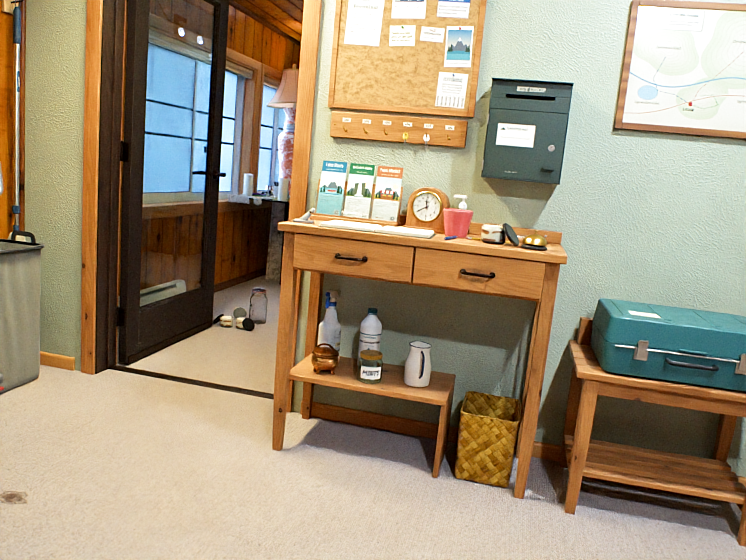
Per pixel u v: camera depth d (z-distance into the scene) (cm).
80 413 252.6
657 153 225.5
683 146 223.1
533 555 184.1
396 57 241.4
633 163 228.0
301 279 265.6
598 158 230.6
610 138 228.6
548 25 227.9
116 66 280.7
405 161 247.8
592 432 246.0
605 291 237.0
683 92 219.0
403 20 238.7
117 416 253.3
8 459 210.4
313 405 271.4
